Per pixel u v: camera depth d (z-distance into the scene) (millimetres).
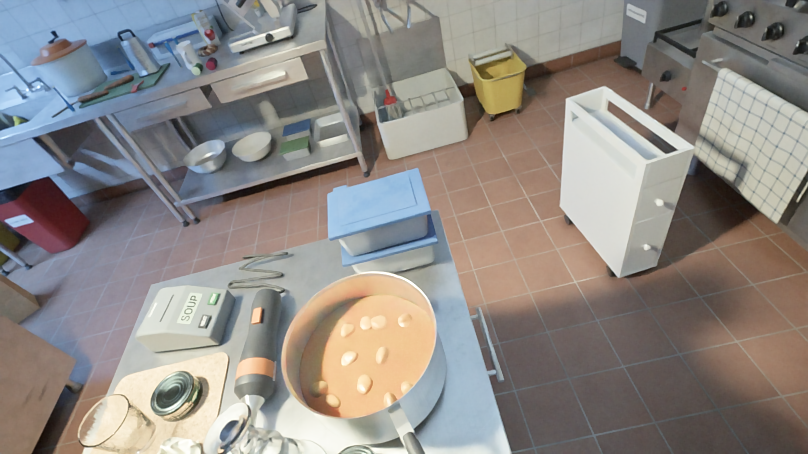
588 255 1845
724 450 1242
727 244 1717
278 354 789
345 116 2369
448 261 848
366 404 602
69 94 2397
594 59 2998
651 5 2426
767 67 1369
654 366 1454
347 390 625
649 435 1315
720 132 1560
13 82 2640
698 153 1705
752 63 1421
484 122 2794
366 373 637
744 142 1467
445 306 774
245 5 2010
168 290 883
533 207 2133
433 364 585
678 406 1351
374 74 2885
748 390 1335
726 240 1731
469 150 2613
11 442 1598
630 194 1393
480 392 647
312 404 623
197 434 709
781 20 1296
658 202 1374
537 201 2156
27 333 1763
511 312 1740
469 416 625
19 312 2487
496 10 2696
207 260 2480
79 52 2313
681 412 1337
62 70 2290
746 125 1435
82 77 2358
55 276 2753
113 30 2518
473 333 721
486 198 2266
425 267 852
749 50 1435
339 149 2620
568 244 1914
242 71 2097
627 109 1499
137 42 2195
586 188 1686
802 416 1253
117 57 2610
